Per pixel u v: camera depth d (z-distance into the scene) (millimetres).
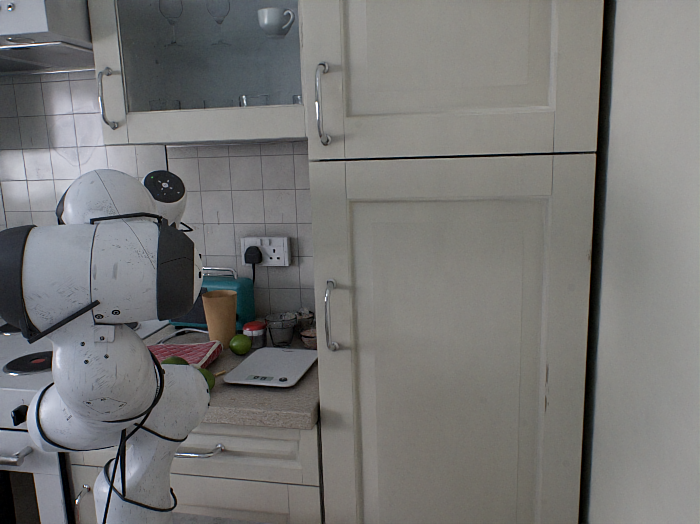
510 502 1132
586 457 1145
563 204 1003
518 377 1080
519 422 1098
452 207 1049
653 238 736
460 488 1148
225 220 1751
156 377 796
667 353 680
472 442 1124
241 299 1618
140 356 645
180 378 870
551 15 956
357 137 1053
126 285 593
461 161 1024
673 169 665
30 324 593
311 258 1719
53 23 1278
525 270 1041
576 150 982
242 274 1775
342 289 1115
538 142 992
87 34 1391
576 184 992
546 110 980
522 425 1099
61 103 1785
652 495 731
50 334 609
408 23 998
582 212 999
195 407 866
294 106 1327
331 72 1039
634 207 823
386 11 1001
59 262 576
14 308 578
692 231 606
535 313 1056
